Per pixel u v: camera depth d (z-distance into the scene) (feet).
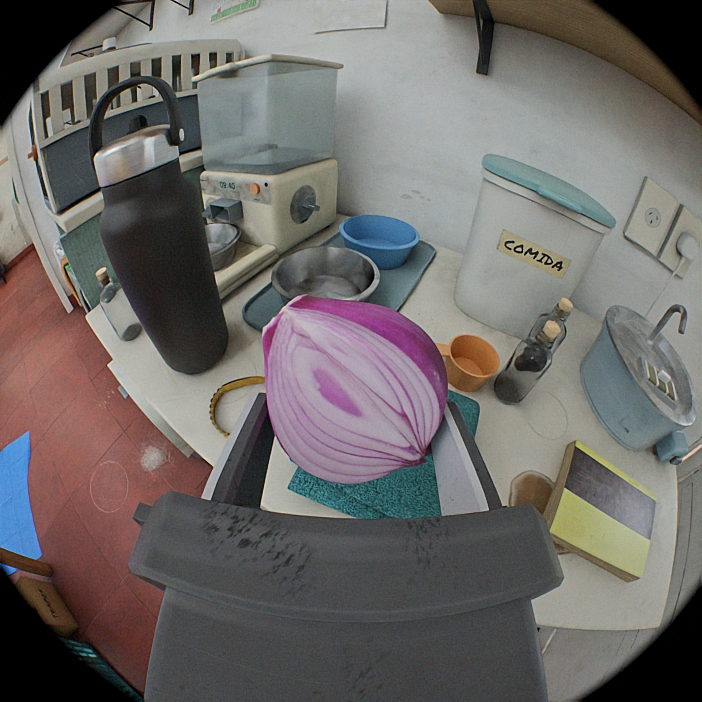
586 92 0.665
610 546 0.488
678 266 0.801
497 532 0.169
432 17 0.744
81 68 0.397
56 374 3.372
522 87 0.848
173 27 1.073
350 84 1.248
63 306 4.623
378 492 0.639
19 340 3.703
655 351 0.857
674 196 0.670
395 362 0.295
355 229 1.503
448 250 1.628
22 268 6.163
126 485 2.548
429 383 0.282
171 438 2.240
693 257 0.686
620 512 0.559
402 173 1.540
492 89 0.939
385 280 1.331
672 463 0.629
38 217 2.813
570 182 1.052
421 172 1.479
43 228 3.053
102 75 0.540
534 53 0.666
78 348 3.851
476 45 0.785
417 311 1.214
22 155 1.679
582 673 0.611
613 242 1.086
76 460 2.529
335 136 1.551
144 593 1.703
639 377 0.674
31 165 2.029
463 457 0.286
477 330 1.166
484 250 0.993
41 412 2.801
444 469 0.334
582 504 0.603
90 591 1.397
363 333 0.296
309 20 0.955
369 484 0.652
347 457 0.336
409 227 1.450
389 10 0.784
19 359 3.359
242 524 0.168
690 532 0.760
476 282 1.097
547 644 1.327
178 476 2.803
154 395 0.832
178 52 0.814
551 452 0.793
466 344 1.004
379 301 1.222
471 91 1.003
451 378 0.942
